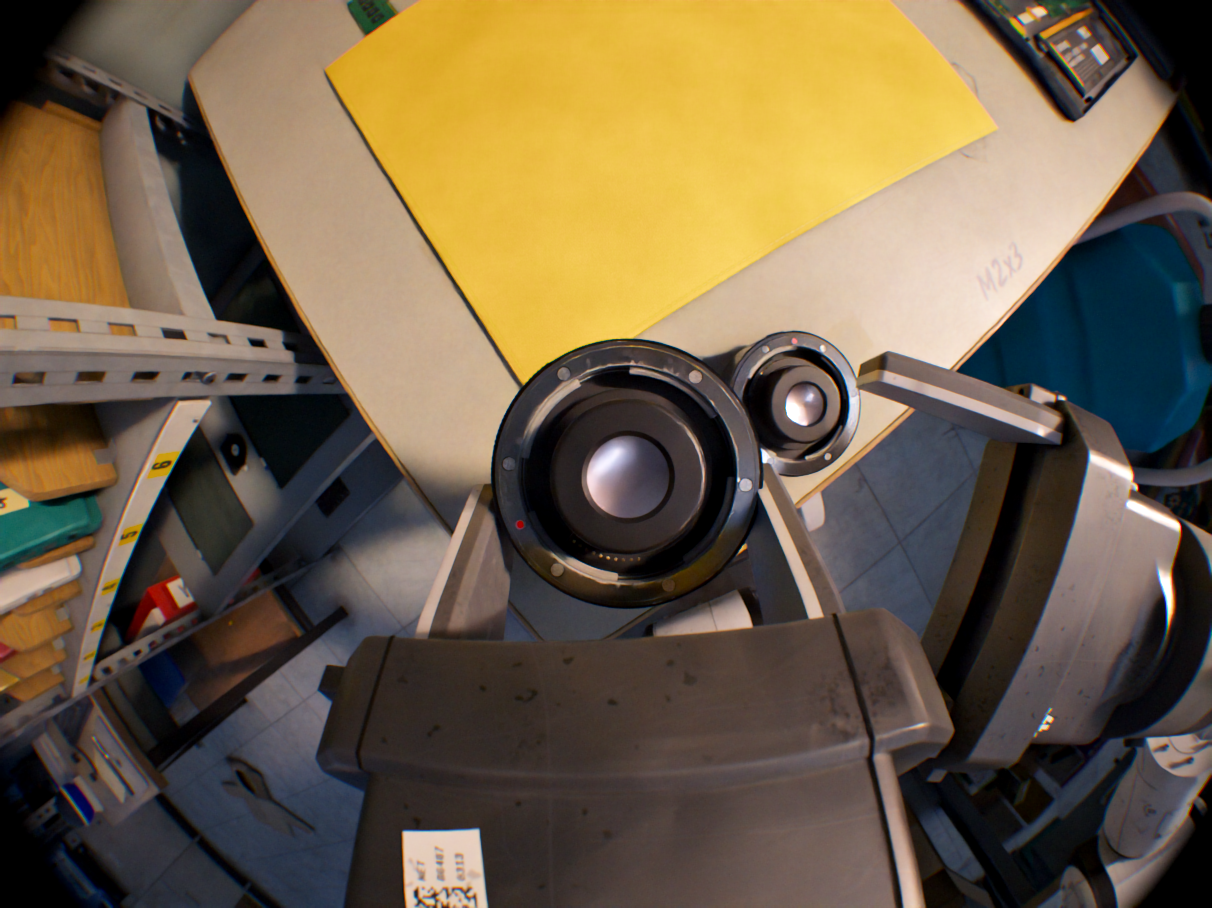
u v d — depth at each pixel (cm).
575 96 22.3
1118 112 17.5
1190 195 18.1
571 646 6.7
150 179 19.6
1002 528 10.9
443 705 6.0
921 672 6.0
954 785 71.9
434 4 21.5
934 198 21.9
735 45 21.1
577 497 10.2
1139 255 32.7
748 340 24.0
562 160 22.9
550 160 23.0
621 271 23.6
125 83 17.1
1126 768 35.5
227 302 55.0
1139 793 9.2
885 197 22.2
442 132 23.0
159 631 51.8
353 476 93.7
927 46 19.6
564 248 23.6
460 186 23.4
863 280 23.0
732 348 24.1
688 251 23.2
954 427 95.8
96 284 16.8
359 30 22.2
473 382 25.1
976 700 9.0
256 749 125.1
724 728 5.4
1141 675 6.3
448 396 25.3
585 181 23.0
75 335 11.0
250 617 92.5
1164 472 35.8
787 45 20.8
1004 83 19.5
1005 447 11.2
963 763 8.3
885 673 5.6
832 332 23.6
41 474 14.6
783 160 22.1
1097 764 106.9
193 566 61.6
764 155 22.2
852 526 100.5
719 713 5.6
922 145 21.1
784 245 23.1
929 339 23.1
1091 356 48.9
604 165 22.8
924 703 5.2
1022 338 66.3
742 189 22.6
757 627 6.6
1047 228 21.1
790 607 8.9
